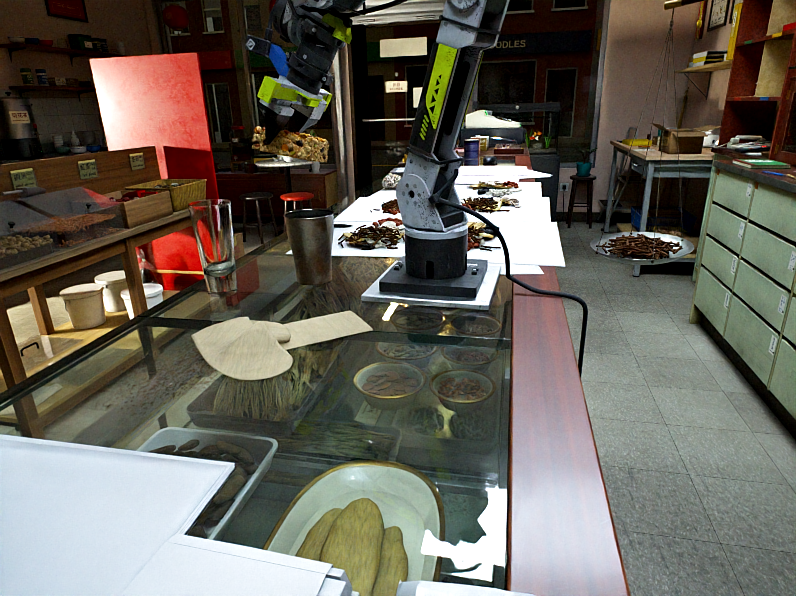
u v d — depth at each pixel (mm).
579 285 3635
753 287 2223
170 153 3142
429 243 744
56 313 3420
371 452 997
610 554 324
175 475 398
